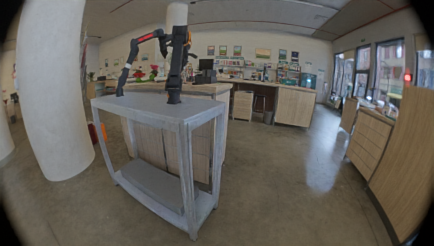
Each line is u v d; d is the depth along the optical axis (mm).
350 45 4095
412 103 442
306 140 2379
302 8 3699
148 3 4046
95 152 1588
